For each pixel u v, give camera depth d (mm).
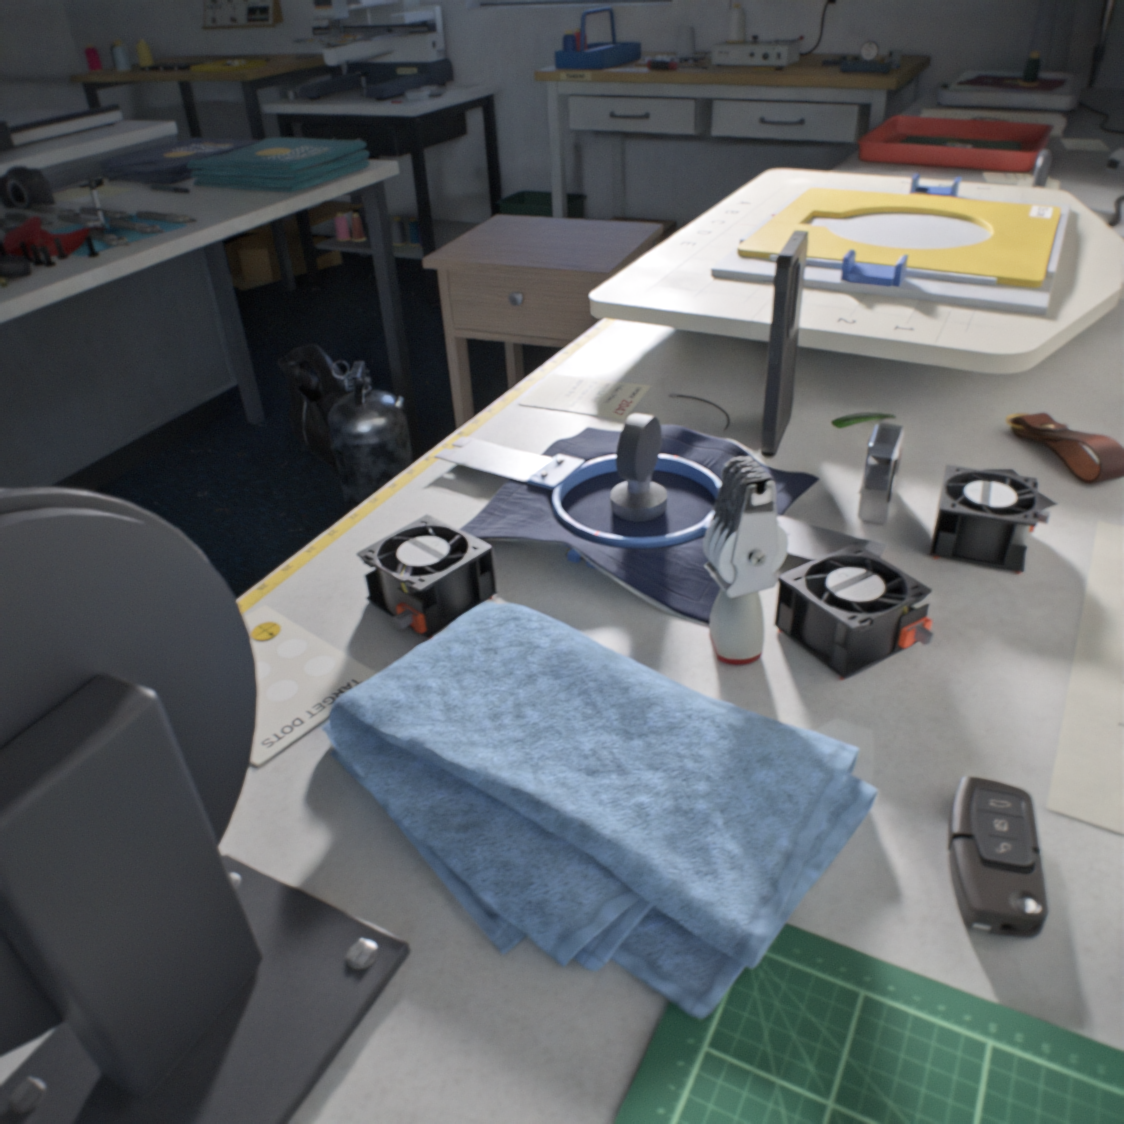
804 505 691
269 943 398
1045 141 1690
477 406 2995
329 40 3404
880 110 2682
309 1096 350
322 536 687
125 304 2562
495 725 468
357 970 386
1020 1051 347
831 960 384
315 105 3533
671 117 2984
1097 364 882
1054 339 775
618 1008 375
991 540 605
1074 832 434
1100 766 466
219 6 4129
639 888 395
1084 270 908
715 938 380
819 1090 340
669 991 372
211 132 4641
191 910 340
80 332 2458
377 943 396
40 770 274
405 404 2609
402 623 568
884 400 835
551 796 422
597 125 3114
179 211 1956
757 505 486
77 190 2217
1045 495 687
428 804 441
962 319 809
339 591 628
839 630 522
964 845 414
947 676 529
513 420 835
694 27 3326
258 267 4198
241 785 392
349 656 568
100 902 299
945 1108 332
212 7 4148
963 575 609
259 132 3737
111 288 2510
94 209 1931
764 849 414
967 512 599
